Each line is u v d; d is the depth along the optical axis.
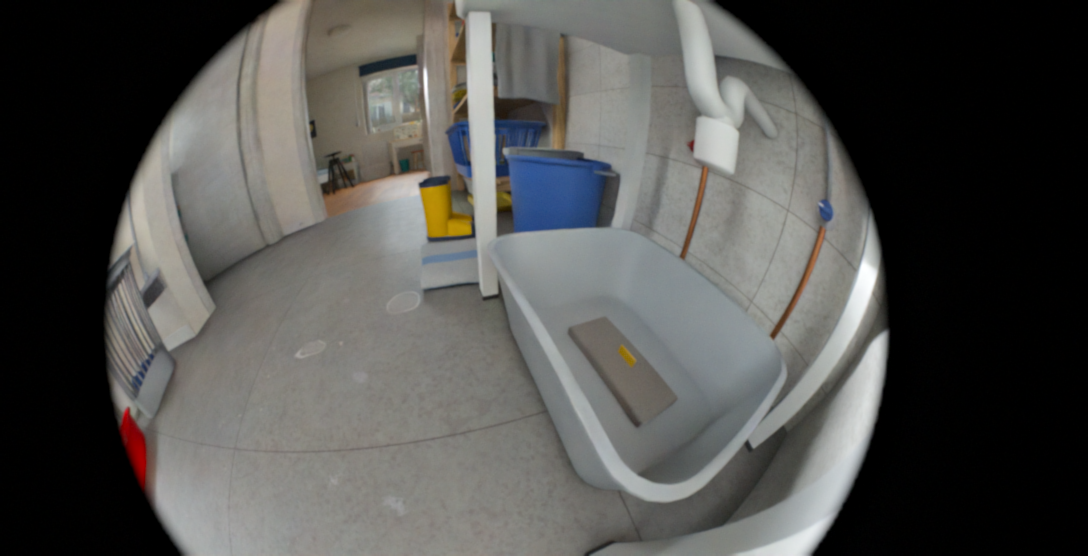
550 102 0.569
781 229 0.177
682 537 0.075
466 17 0.131
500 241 0.359
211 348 0.391
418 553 0.167
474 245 0.655
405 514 0.202
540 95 0.542
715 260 0.353
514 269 0.400
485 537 0.186
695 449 0.166
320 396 0.317
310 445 0.252
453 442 0.275
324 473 0.225
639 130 0.296
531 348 0.282
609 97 0.434
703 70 0.064
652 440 0.250
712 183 0.294
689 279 0.307
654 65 0.235
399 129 3.095
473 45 0.167
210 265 0.884
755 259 0.254
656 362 0.347
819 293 0.120
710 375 0.275
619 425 0.274
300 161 0.959
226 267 0.989
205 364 0.340
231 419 0.247
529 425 0.291
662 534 0.156
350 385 0.337
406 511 0.205
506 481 0.237
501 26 0.329
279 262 0.813
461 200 1.195
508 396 0.325
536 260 0.404
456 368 0.364
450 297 0.504
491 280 0.463
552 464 0.249
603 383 0.327
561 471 0.241
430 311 0.471
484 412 0.307
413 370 0.362
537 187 0.532
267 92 0.467
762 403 0.119
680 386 0.306
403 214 1.068
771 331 0.241
